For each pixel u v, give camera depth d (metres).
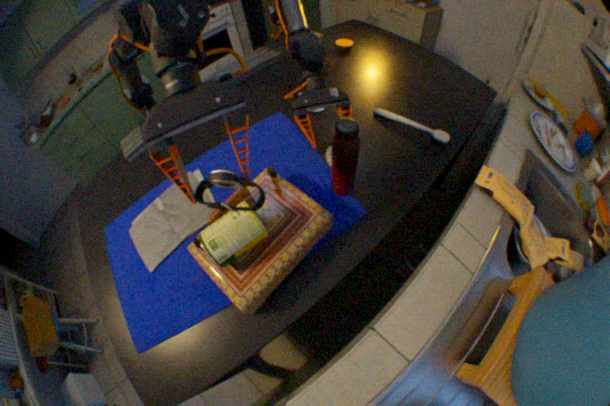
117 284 0.500
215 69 1.882
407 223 1.343
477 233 0.389
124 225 0.579
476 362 0.282
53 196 1.671
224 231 0.370
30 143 1.138
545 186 0.428
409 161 0.574
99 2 0.794
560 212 0.404
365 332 0.365
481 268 0.354
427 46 1.463
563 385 0.072
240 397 1.000
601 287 0.078
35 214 1.512
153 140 0.258
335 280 0.469
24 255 1.592
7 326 0.419
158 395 0.372
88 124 1.297
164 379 0.392
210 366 0.408
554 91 0.563
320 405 0.297
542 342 0.147
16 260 1.581
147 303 0.474
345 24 0.990
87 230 0.597
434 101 0.671
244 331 0.440
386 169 0.570
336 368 0.324
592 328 0.067
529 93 0.577
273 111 0.702
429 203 1.381
